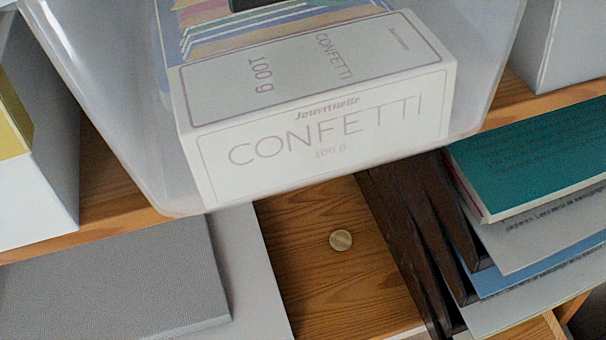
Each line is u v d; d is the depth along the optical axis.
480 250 0.385
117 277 0.570
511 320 0.448
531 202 0.363
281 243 0.644
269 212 0.679
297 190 0.699
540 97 0.331
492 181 0.380
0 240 0.283
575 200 0.381
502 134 0.413
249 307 0.548
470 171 0.390
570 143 0.396
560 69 0.320
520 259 0.353
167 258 0.582
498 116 0.330
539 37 0.308
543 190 0.367
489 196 0.370
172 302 0.542
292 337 0.520
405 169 0.478
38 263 0.592
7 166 0.247
